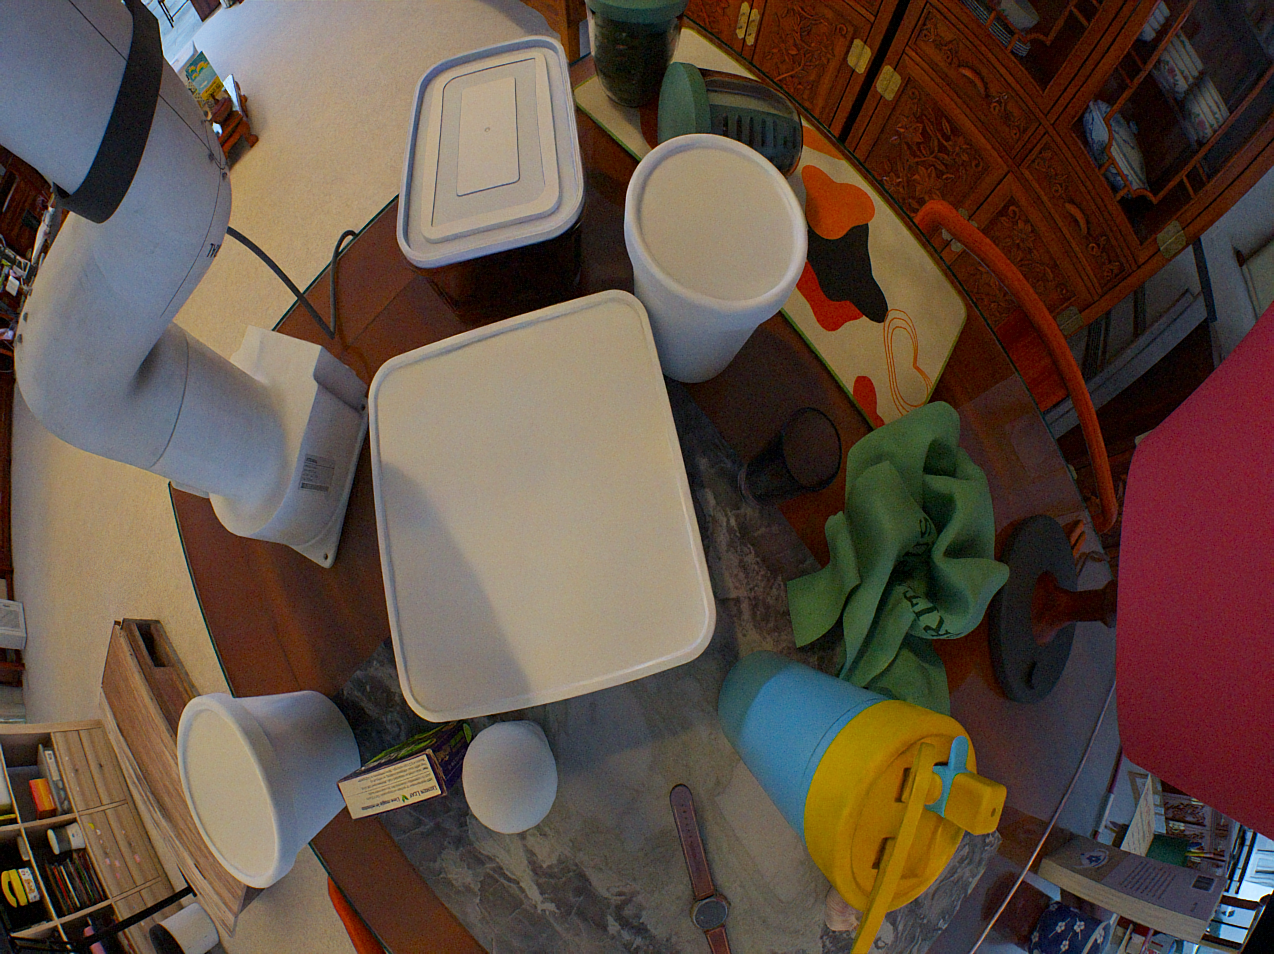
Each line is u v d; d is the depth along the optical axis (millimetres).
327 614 308
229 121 1367
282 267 1346
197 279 131
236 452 214
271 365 274
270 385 266
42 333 66
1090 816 219
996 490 336
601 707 292
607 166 413
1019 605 280
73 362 82
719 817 269
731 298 235
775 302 230
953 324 370
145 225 85
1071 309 729
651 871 258
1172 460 110
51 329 69
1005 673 269
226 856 143
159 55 67
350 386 323
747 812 270
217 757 163
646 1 304
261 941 702
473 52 315
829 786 122
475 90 306
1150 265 436
